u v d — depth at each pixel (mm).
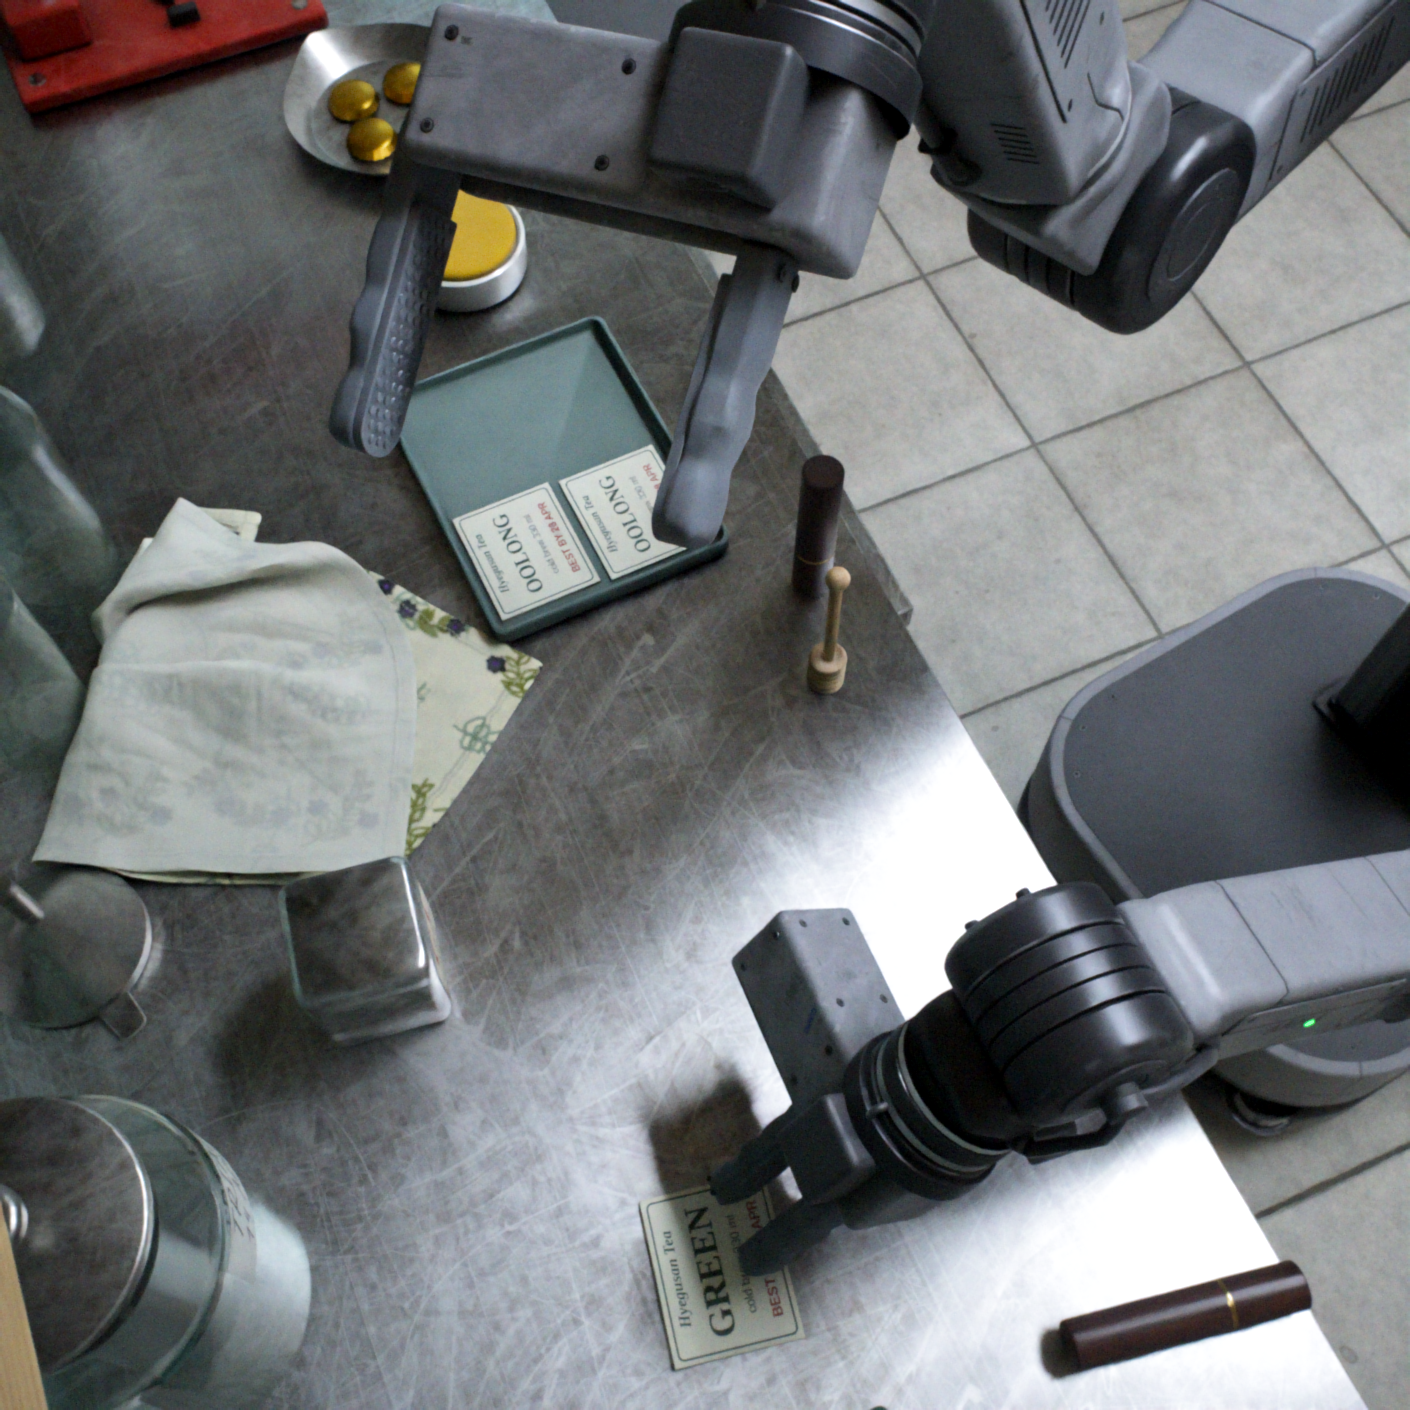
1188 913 629
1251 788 1535
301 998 738
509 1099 794
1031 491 2002
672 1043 805
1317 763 1546
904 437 2043
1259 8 727
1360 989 659
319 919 754
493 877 847
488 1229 766
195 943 833
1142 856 1506
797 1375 735
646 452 961
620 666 902
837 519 859
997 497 1999
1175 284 717
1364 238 2174
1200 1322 724
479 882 845
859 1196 660
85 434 981
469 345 1007
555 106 449
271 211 1059
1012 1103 611
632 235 1046
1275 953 632
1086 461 2021
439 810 862
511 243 1005
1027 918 596
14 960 794
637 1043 805
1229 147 673
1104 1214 765
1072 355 2096
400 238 478
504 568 926
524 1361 740
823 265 448
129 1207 573
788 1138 663
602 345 1000
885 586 981
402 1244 764
